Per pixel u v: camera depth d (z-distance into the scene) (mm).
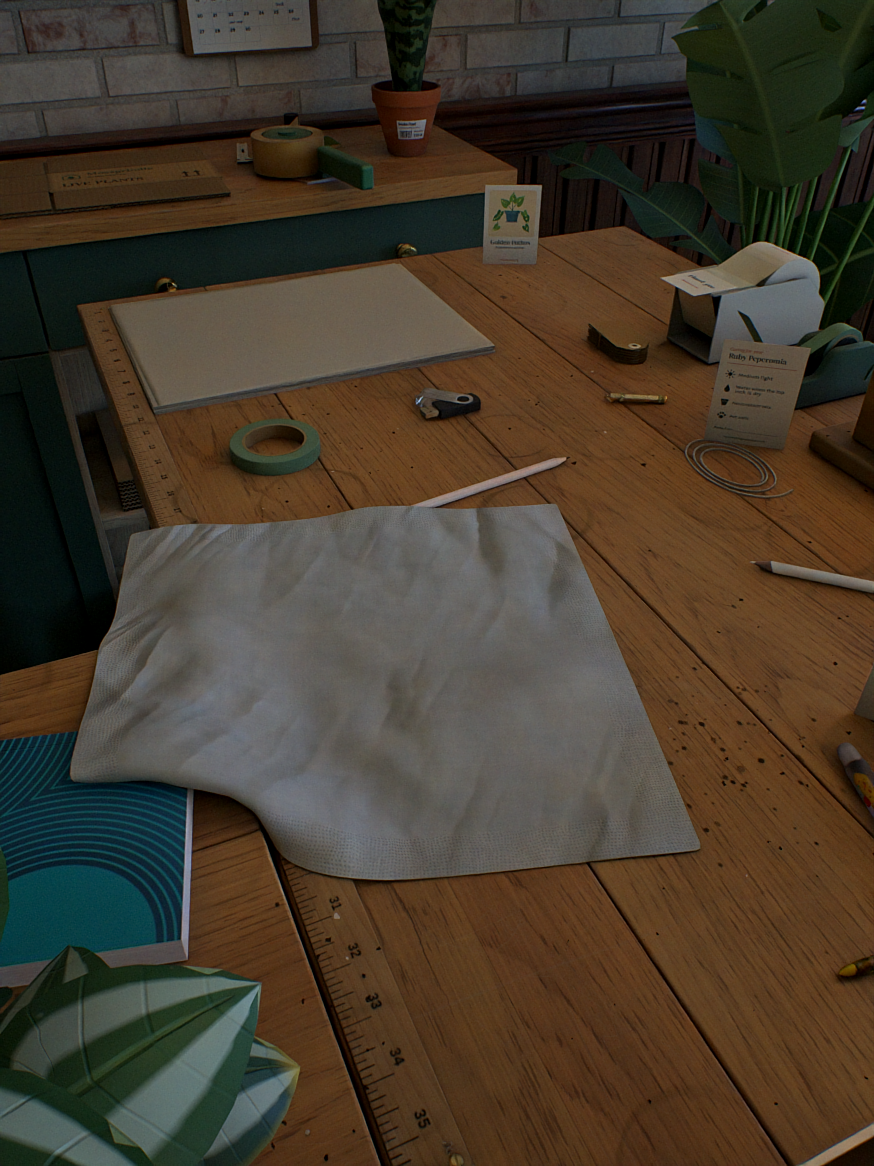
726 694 543
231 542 655
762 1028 389
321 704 533
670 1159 350
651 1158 350
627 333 911
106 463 1690
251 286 1027
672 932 424
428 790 482
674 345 928
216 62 1541
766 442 766
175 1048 192
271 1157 332
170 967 208
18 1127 150
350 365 871
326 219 1384
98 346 910
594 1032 388
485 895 438
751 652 572
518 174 1858
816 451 759
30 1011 195
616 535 669
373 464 745
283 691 538
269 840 463
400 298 1002
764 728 523
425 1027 389
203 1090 190
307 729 517
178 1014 197
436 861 451
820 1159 233
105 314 973
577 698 528
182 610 587
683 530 675
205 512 690
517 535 667
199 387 834
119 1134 158
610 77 1835
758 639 582
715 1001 398
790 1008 396
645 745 510
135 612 595
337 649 570
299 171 1372
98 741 453
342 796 473
